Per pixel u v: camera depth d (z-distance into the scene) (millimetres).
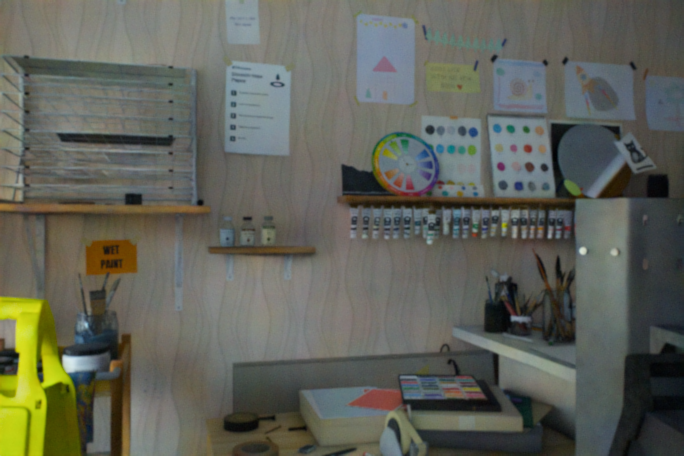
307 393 1983
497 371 2378
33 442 1100
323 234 2204
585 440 1336
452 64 2325
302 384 2148
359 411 1794
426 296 2304
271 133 2149
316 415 1758
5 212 1786
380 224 2257
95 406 2015
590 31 2475
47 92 1976
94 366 1494
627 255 1269
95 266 2010
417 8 2290
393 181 2207
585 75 2469
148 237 2053
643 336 1267
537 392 1976
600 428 1311
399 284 2277
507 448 1691
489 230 2368
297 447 1713
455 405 1657
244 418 1871
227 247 2032
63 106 1987
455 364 2289
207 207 1709
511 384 2122
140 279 2048
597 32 2483
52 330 1188
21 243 1958
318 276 2199
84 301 1816
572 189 2371
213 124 2105
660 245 1268
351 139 2228
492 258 2372
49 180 1978
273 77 2154
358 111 2235
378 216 2123
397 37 2269
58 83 1984
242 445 1615
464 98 2340
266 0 2150
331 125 2210
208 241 2102
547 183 2350
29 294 1964
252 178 2139
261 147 2138
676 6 2576
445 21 2319
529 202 2288
